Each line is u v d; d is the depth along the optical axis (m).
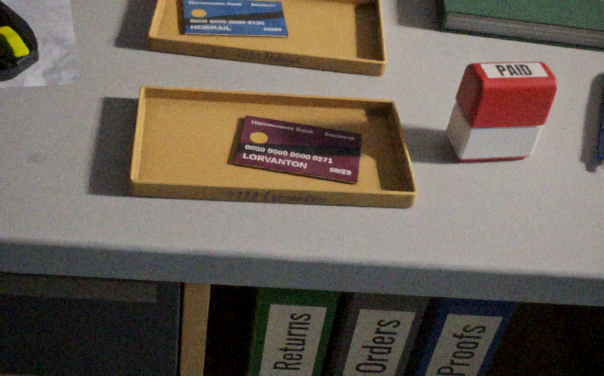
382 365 0.871
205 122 0.617
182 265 0.537
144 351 0.658
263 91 0.658
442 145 0.634
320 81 0.676
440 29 0.751
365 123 0.638
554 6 0.764
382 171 0.600
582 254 0.566
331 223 0.560
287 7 0.747
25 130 0.593
